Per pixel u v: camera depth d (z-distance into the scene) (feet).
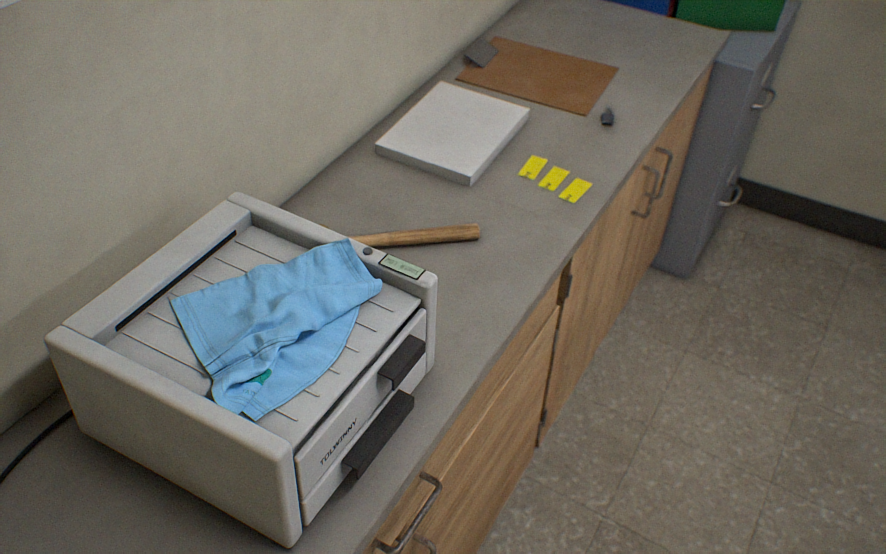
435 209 5.311
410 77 6.166
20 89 3.433
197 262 4.003
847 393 7.735
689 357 7.962
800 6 8.175
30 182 3.627
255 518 3.577
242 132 4.699
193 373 3.578
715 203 8.404
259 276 3.939
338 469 3.705
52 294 3.956
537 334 5.431
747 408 7.560
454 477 4.855
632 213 6.575
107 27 3.678
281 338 3.545
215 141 4.530
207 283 3.966
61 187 3.771
